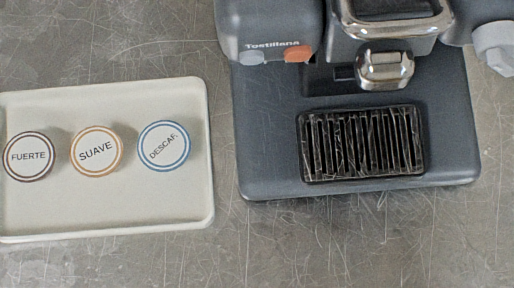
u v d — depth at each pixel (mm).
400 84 544
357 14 510
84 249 749
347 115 722
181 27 807
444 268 732
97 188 760
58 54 804
